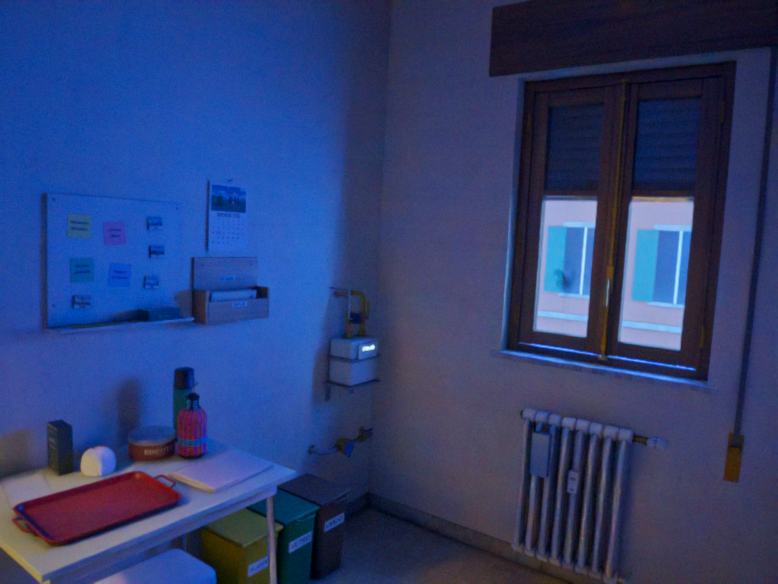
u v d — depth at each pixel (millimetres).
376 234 3119
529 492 2653
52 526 1422
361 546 2842
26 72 1647
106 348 1938
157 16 1966
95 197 1846
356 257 2998
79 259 1822
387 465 3192
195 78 2117
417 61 2956
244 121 2323
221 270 2292
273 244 2519
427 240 2974
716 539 2252
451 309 2911
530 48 2568
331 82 2717
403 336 3089
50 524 1431
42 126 1701
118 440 2004
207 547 2238
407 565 2693
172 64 2034
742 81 2128
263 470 1859
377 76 2995
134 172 1960
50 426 1737
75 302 1820
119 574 1928
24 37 1631
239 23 2252
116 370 1975
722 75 2234
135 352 2029
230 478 1759
